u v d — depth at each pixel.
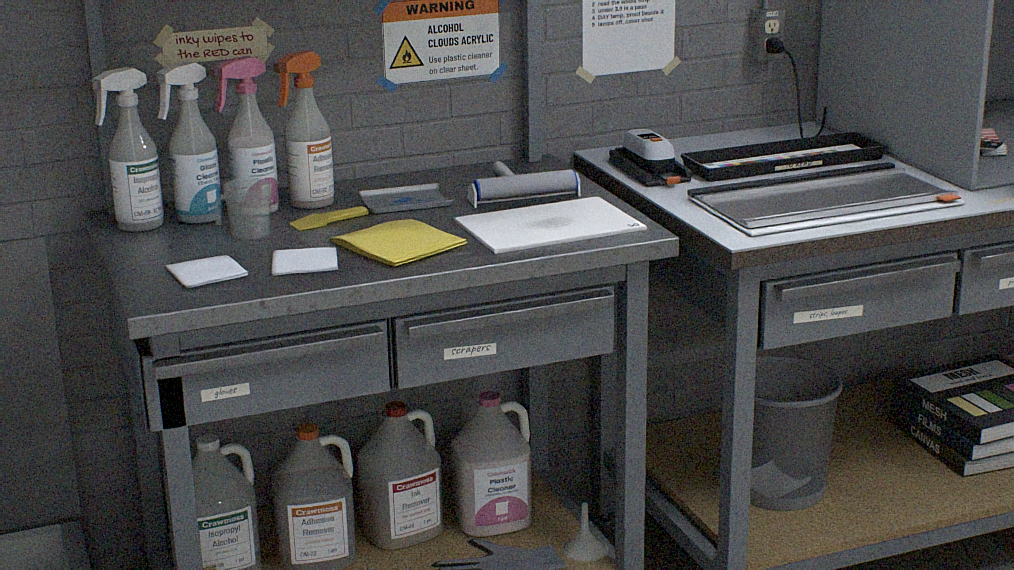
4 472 3.014
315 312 2.544
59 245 2.911
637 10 3.187
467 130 3.139
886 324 2.859
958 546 3.404
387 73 3.034
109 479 3.107
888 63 3.109
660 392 3.533
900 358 3.761
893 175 2.982
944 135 2.967
